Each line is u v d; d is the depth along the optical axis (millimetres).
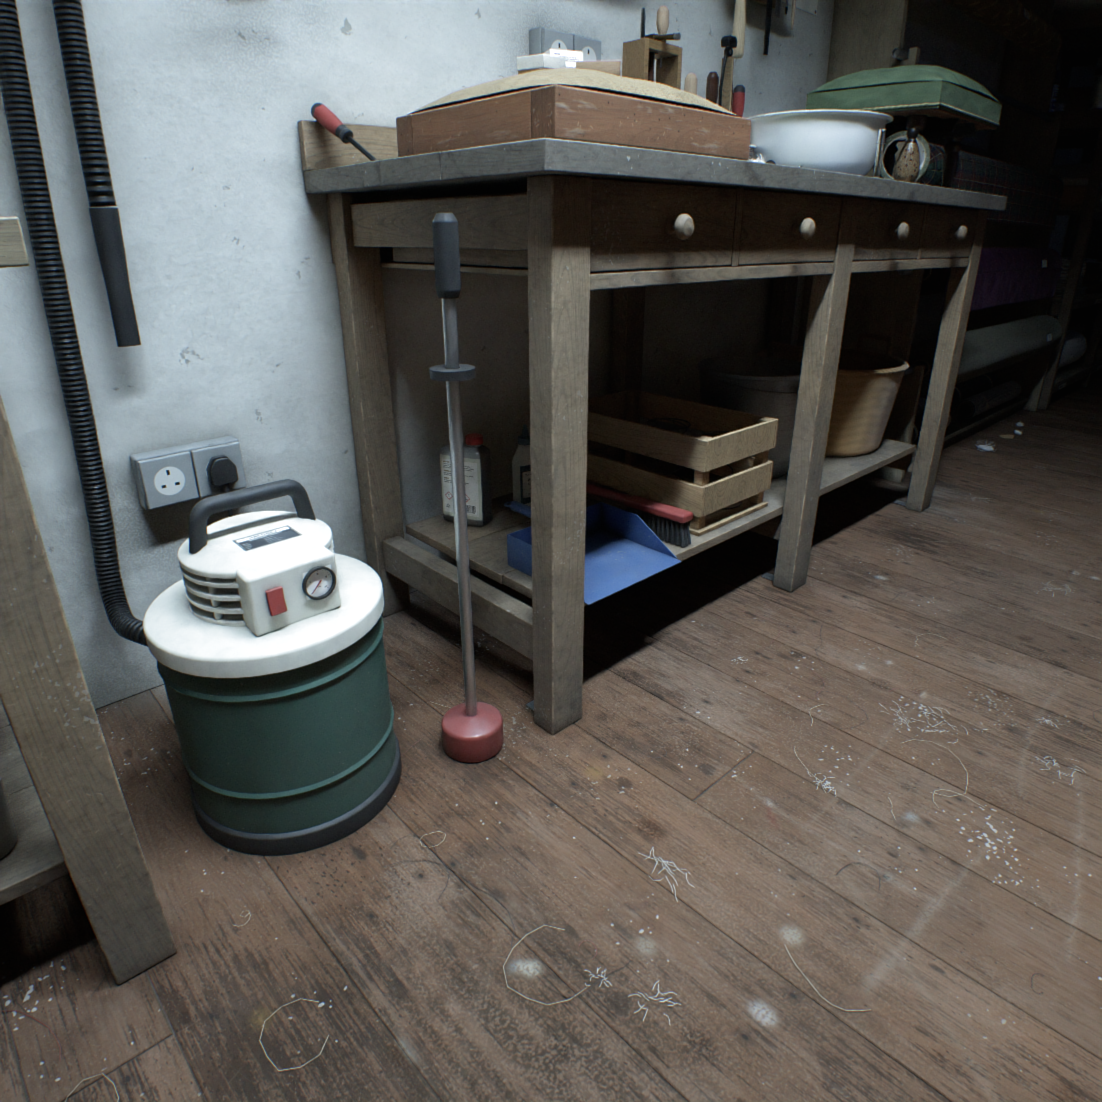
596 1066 721
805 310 2471
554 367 968
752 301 2270
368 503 1477
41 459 1100
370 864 962
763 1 1879
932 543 1940
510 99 899
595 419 1600
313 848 983
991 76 3015
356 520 1528
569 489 1059
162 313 1157
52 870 752
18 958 816
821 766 1137
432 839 1004
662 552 1395
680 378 2135
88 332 1093
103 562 1154
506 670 1391
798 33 2039
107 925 760
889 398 1928
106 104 1017
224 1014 766
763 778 1114
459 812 1051
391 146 1309
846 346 2400
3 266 518
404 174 1022
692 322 2096
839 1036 743
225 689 868
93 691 1257
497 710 1191
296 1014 768
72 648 658
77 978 797
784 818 1037
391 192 1278
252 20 1111
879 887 919
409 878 942
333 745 952
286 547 903
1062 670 1373
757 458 1587
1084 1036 729
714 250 1129
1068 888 908
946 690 1320
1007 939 843
